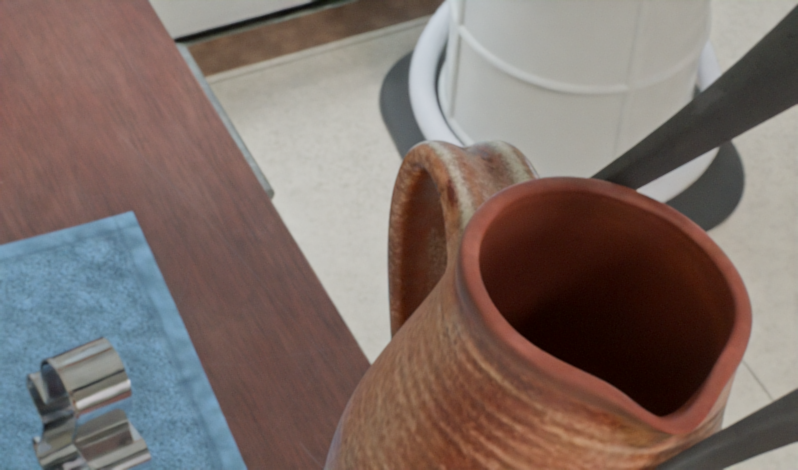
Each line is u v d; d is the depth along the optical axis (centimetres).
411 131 230.8
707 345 52.0
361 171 229.1
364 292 217.6
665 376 55.0
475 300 48.5
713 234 226.0
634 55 209.8
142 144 108.3
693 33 214.3
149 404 96.7
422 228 57.1
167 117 109.7
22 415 95.8
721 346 50.7
